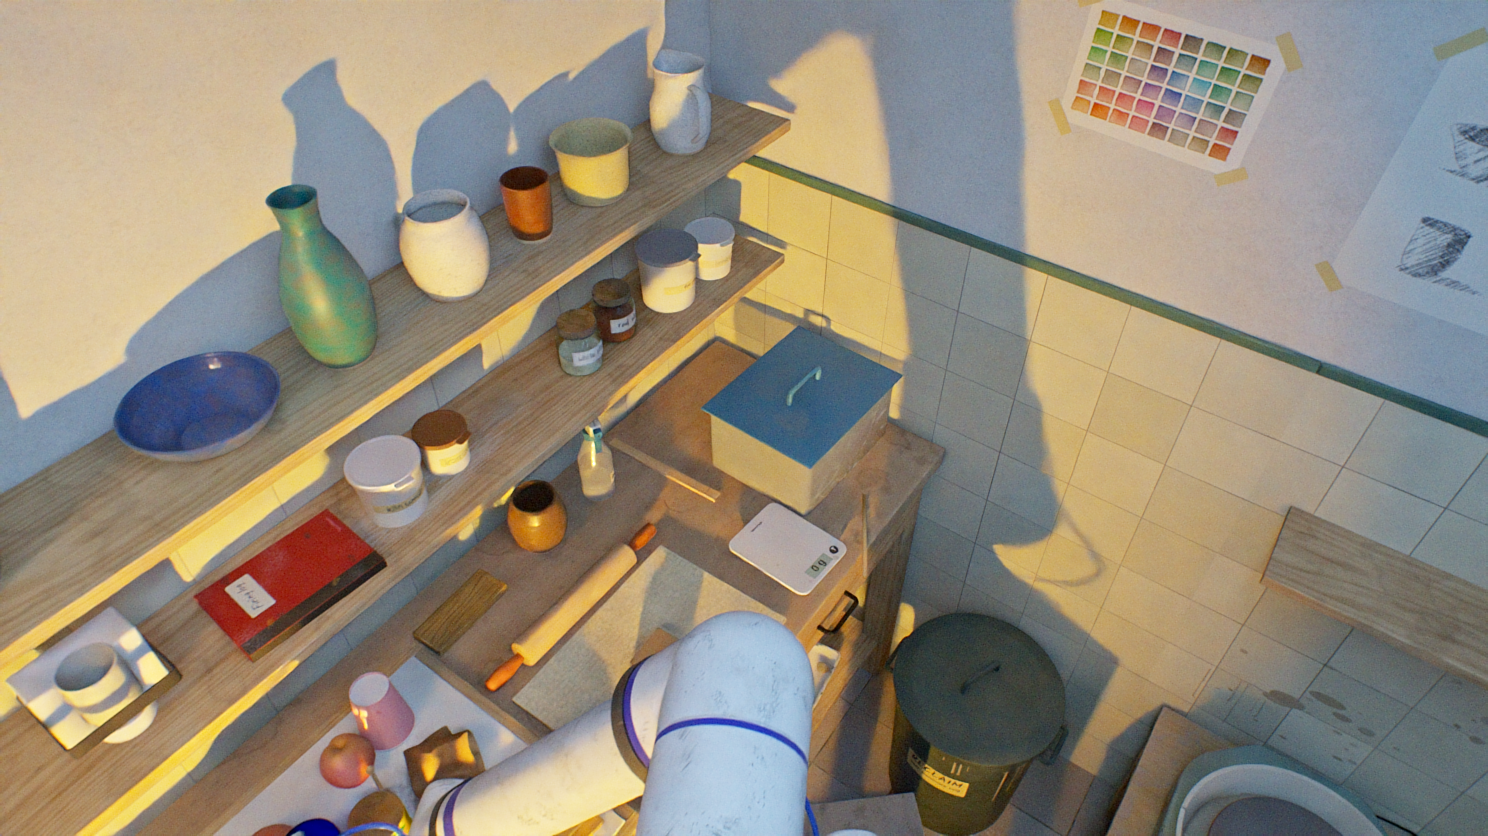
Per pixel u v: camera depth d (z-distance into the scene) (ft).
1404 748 5.948
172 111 3.577
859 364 6.595
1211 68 4.455
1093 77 4.798
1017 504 6.750
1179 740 6.735
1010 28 4.911
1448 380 4.611
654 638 5.473
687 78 5.208
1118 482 6.109
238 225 3.980
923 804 7.388
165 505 3.568
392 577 4.558
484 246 4.385
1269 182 4.588
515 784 3.376
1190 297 5.151
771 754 2.522
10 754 3.885
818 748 8.118
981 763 6.524
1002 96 5.144
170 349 3.957
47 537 3.453
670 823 2.382
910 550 7.754
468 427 5.285
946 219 5.796
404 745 4.989
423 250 4.230
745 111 5.950
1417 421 4.781
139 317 3.794
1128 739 7.462
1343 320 4.744
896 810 5.219
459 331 4.336
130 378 3.866
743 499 6.403
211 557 4.523
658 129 5.420
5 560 3.376
